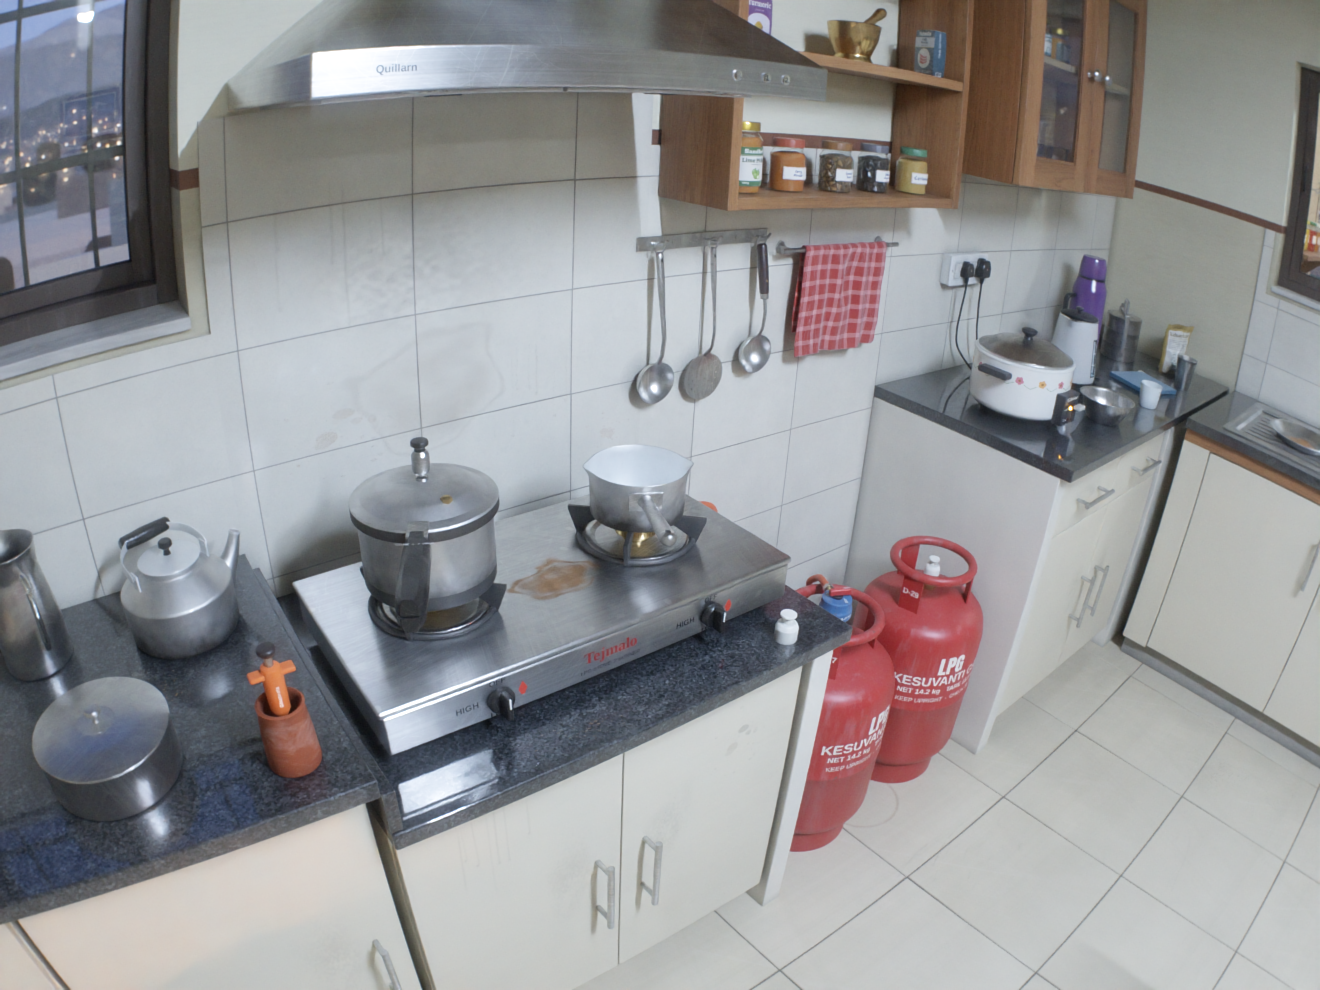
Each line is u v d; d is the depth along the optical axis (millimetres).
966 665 1927
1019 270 2417
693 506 1539
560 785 1180
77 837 758
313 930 999
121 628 1112
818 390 2044
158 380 1121
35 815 769
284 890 943
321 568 1428
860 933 1683
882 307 2071
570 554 1377
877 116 1808
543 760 1105
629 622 1225
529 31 825
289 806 863
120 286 1168
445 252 1338
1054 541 1960
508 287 1438
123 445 1120
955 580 1847
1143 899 1690
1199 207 2424
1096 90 1804
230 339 1172
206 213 1067
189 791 857
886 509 2256
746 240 1713
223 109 1018
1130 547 2440
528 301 1474
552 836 1218
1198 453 2201
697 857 1503
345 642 1139
